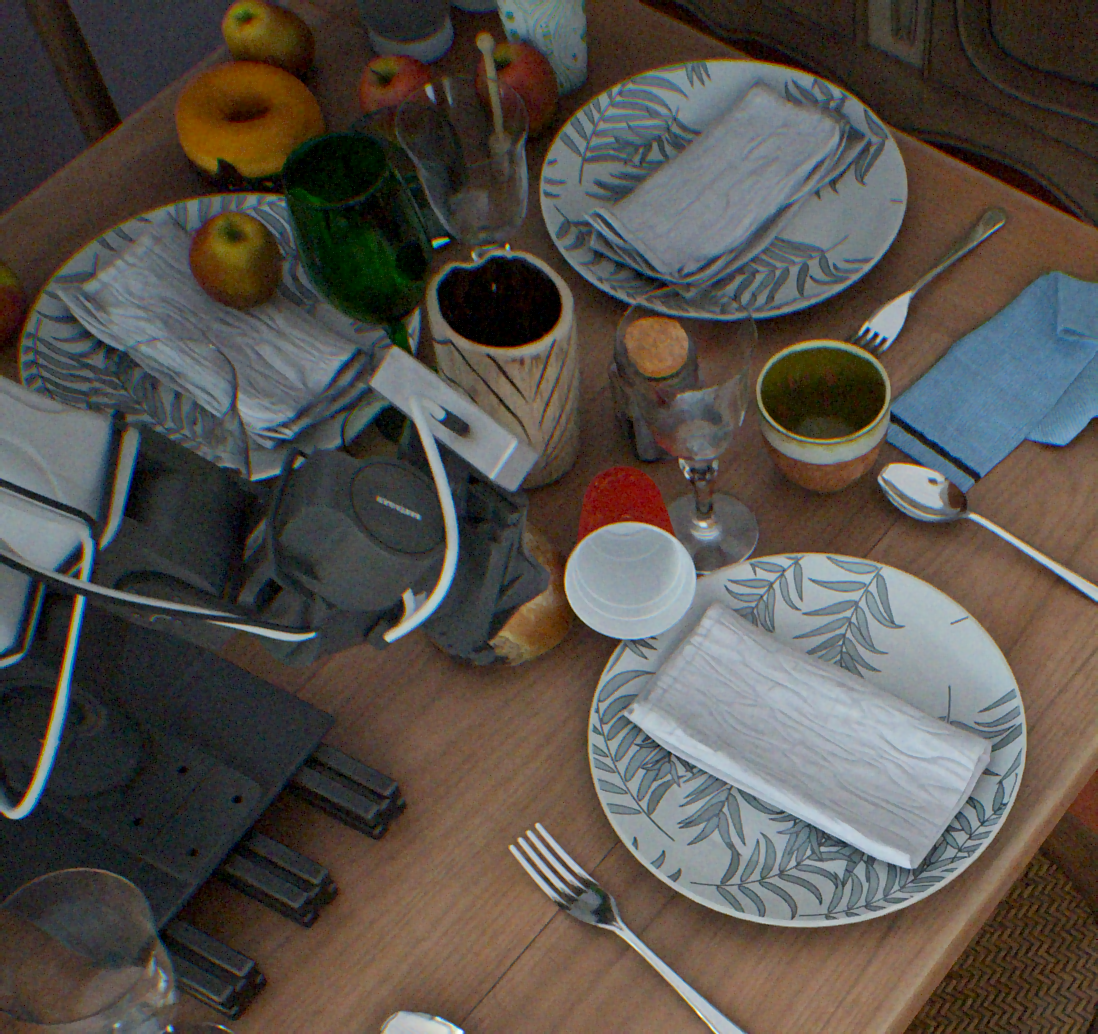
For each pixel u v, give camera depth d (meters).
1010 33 2.031
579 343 1.242
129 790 1.015
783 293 1.252
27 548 0.805
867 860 1.053
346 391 1.194
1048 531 1.179
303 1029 1.001
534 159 1.323
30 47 2.026
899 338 1.253
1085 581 1.154
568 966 1.024
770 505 1.182
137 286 1.213
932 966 1.034
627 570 1.138
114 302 1.213
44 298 1.214
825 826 1.049
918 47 2.132
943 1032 1.348
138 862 1.005
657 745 1.084
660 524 1.072
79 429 0.795
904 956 1.034
